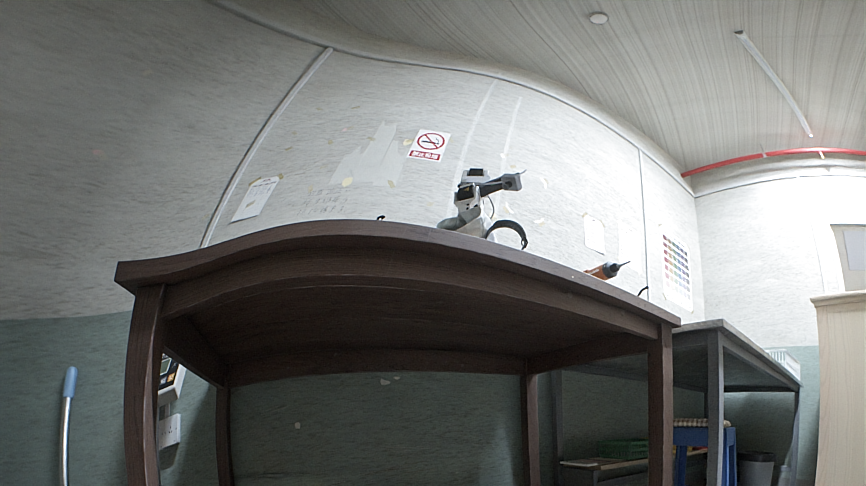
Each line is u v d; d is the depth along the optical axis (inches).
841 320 50.67
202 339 7.20
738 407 92.56
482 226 15.15
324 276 9.82
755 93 29.56
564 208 48.29
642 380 68.84
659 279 73.36
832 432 57.53
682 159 72.71
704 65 22.09
